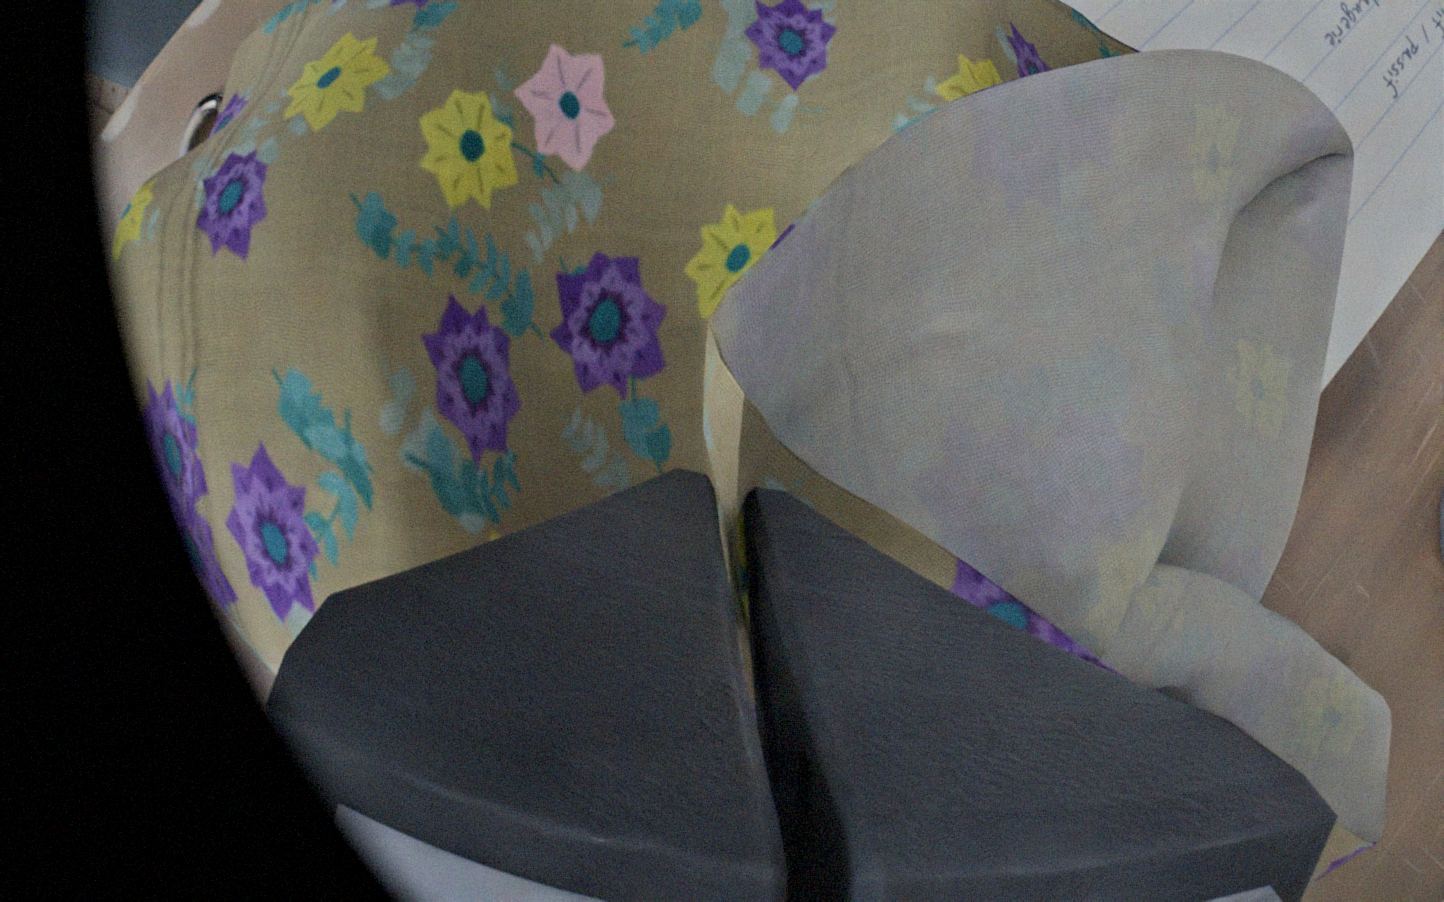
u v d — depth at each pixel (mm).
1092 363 116
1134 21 195
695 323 123
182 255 67
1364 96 209
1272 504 170
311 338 74
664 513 68
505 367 99
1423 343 196
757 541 72
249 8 125
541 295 110
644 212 128
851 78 144
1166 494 116
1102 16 193
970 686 52
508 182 110
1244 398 175
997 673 55
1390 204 203
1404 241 201
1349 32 213
